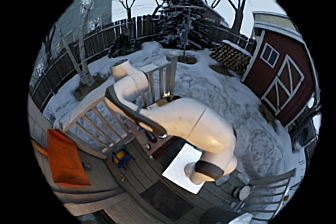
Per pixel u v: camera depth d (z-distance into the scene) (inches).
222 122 8.19
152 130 9.21
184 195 34.75
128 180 36.71
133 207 22.37
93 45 83.38
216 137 7.70
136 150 48.12
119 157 35.45
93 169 24.32
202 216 23.90
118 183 34.06
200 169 9.10
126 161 39.85
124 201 22.15
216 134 7.72
